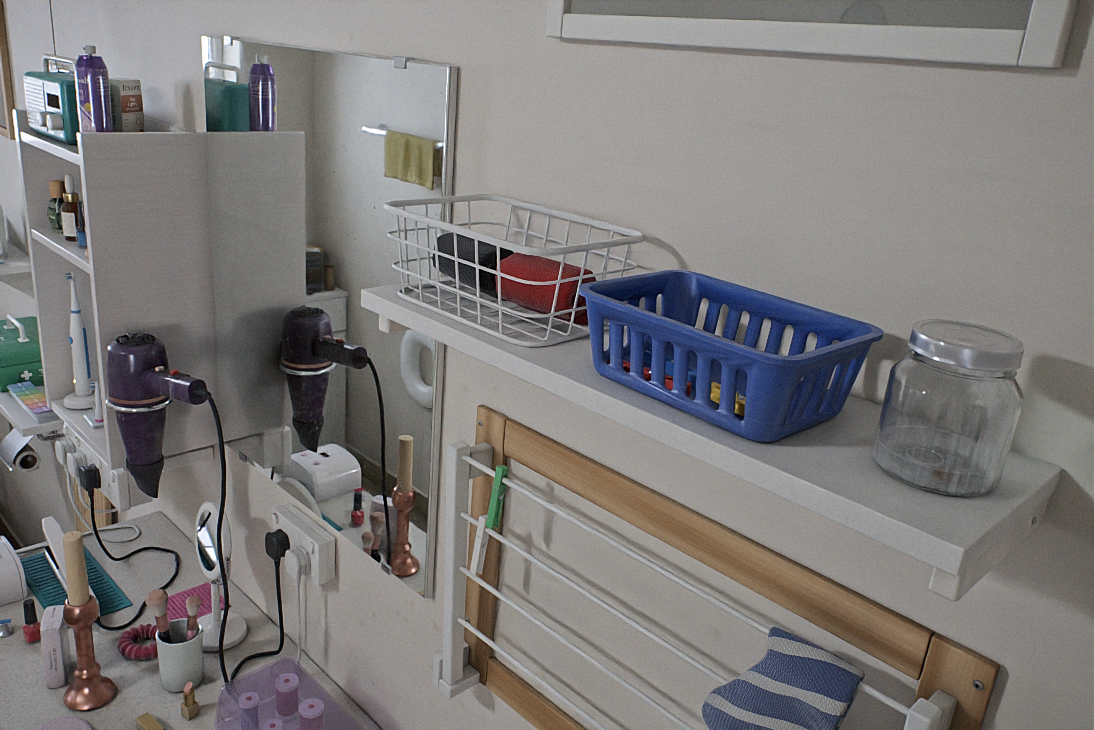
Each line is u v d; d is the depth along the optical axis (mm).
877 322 691
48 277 1629
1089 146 568
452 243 874
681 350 627
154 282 1450
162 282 1459
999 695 675
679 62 778
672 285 766
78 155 1339
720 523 838
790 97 709
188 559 1777
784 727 734
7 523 3100
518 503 1050
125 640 1498
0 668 1446
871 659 749
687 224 803
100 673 1454
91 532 1833
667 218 818
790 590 781
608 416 672
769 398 585
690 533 852
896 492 555
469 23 961
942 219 642
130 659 1491
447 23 986
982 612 673
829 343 675
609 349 726
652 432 643
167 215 1432
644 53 803
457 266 790
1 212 2241
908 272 667
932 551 507
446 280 928
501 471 961
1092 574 613
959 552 496
